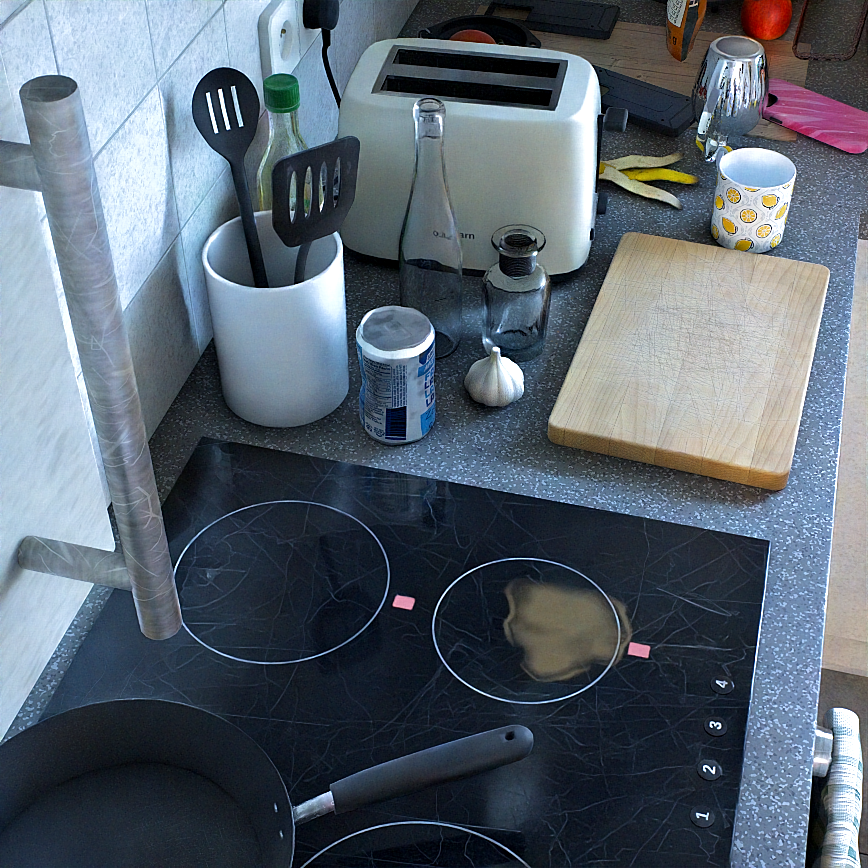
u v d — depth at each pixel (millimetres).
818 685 1098
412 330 1249
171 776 1024
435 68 1432
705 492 1254
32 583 401
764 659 1116
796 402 1309
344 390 1337
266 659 1110
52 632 420
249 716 1070
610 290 1437
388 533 1210
